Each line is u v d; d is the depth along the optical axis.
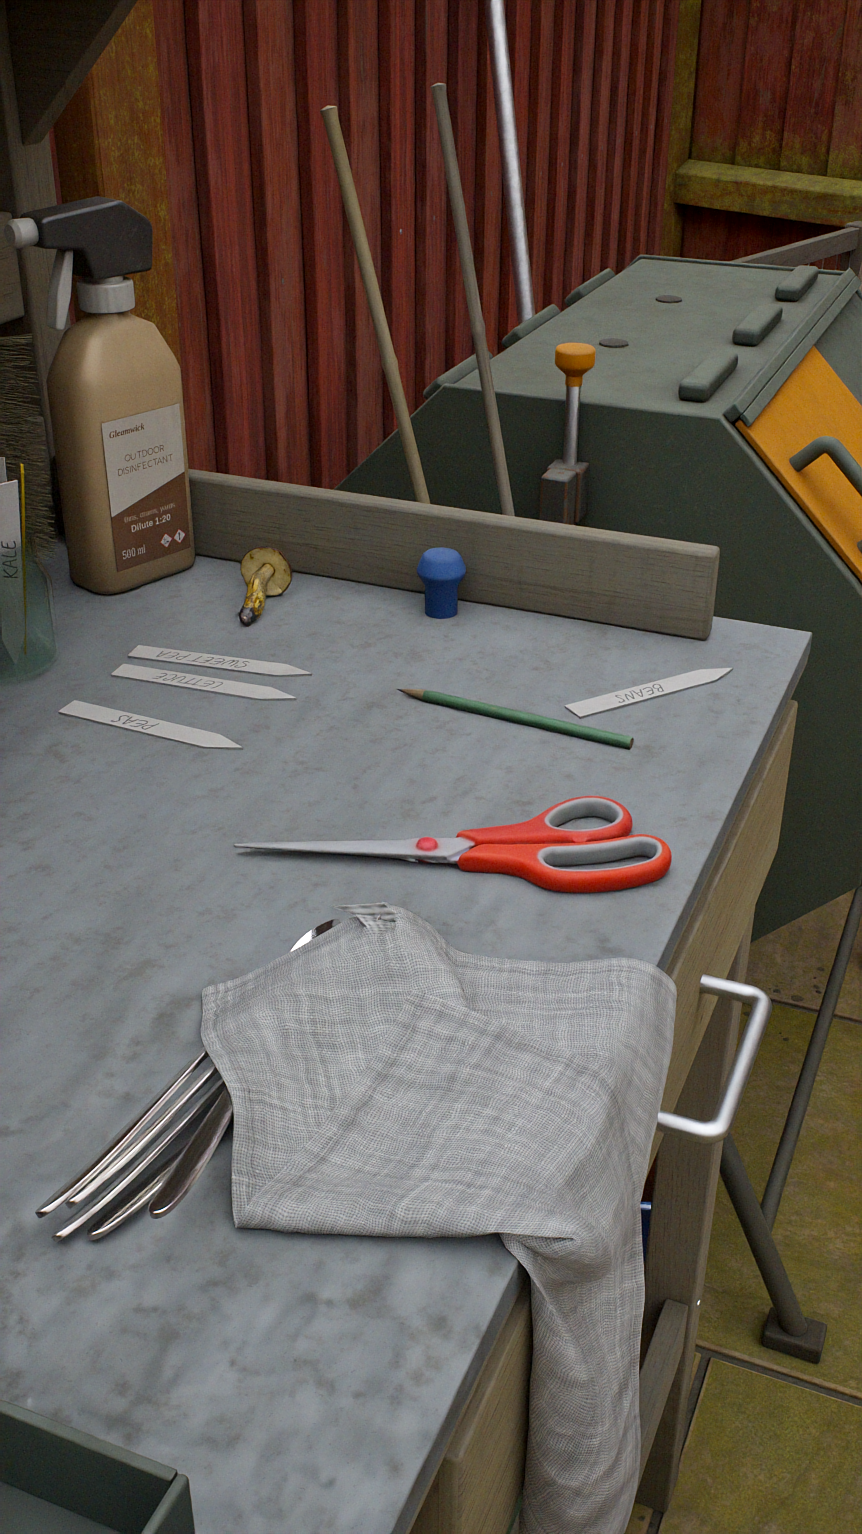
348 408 1.774
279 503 1.038
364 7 1.608
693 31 2.847
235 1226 0.527
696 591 0.948
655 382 1.277
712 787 0.802
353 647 0.953
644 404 1.219
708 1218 1.215
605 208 2.568
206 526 1.071
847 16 2.671
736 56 2.842
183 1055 0.611
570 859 0.730
